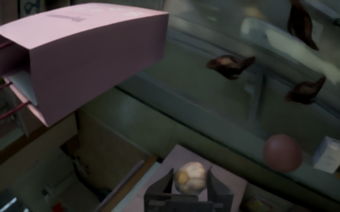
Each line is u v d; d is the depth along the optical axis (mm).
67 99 179
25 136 1722
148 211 183
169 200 183
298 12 175
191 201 180
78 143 2943
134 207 1102
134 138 2052
